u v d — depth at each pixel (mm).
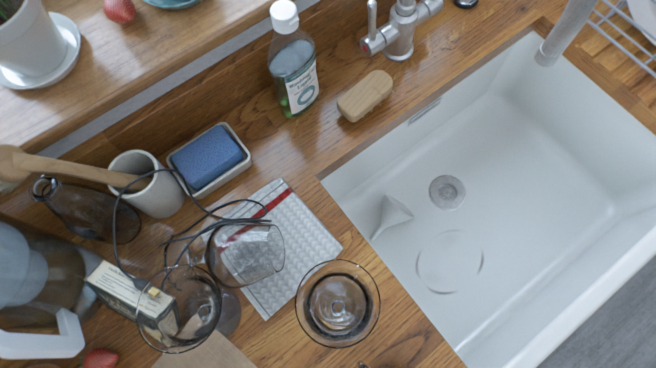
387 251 878
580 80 790
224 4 558
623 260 647
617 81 716
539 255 870
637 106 713
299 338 572
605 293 628
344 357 563
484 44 741
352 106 654
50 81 502
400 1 628
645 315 1435
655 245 653
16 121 499
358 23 738
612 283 633
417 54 735
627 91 712
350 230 625
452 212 909
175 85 598
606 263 678
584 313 619
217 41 552
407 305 586
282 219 621
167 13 554
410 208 912
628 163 810
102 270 522
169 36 541
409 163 945
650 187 797
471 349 789
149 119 592
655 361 1383
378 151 806
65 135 514
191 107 629
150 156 556
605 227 875
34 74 506
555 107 880
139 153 562
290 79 588
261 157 669
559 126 902
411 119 774
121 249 619
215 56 604
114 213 542
